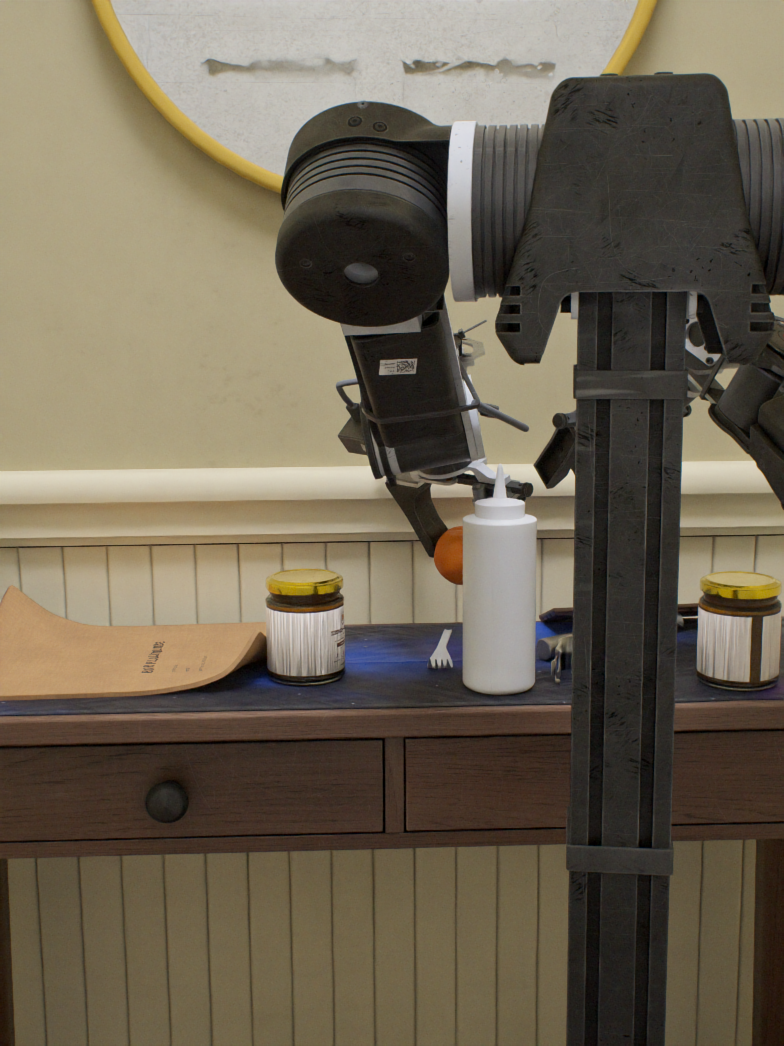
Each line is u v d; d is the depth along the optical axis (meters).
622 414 0.755
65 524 1.301
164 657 1.180
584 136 0.708
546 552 1.341
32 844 1.087
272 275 1.282
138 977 1.401
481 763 1.090
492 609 1.059
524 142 0.733
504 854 1.395
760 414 0.931
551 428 1.319
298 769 1.084
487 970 1.417
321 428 1.309
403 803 1.095
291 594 1.088
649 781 0.799
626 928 0.808
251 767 1.082
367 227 0.726
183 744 1.077
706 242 0.709
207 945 1.400
